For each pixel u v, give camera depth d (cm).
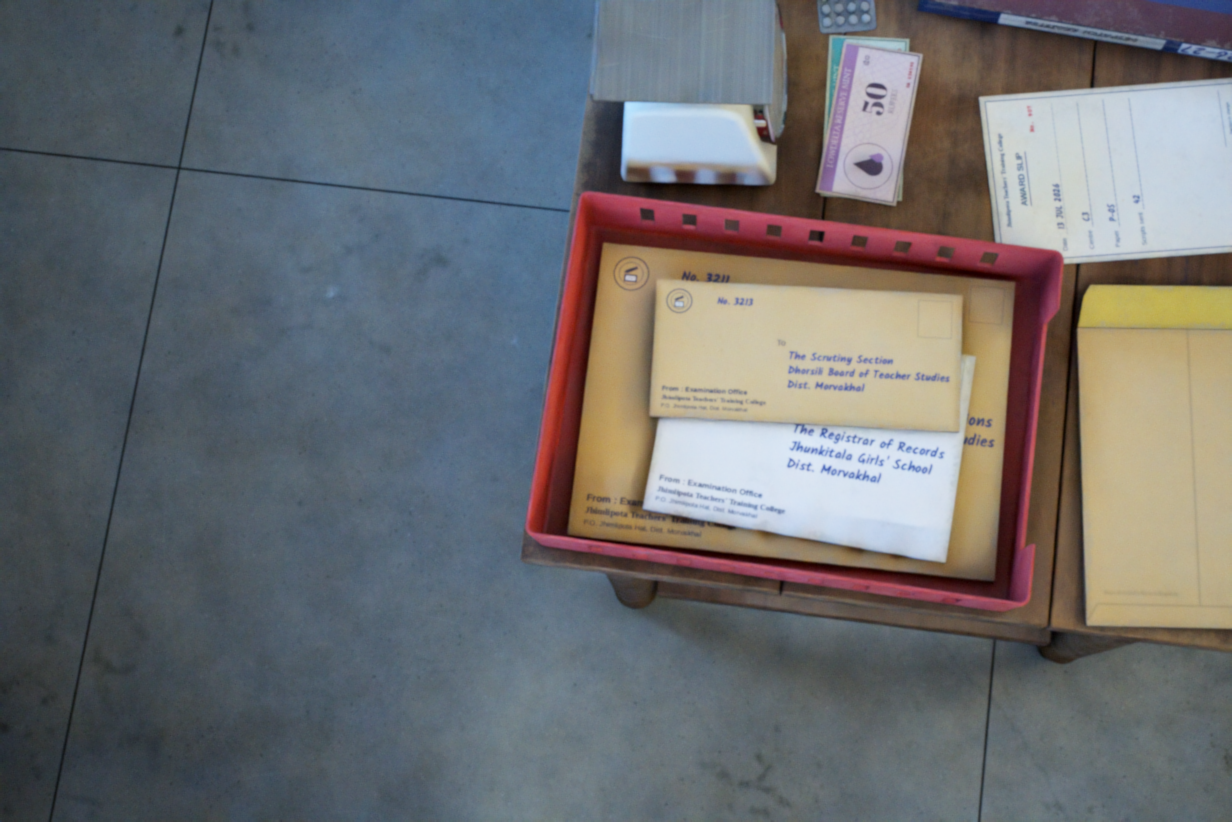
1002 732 205.1
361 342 220.1
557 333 132.7
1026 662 206.8
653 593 204.1
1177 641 132.1
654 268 139.3
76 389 220.8
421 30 229.2
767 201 141.7
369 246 222.9
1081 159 140.9
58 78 230.5
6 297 224.1
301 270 222.7
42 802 209.5
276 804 207.9
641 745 207.1
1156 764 203.4
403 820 206.7
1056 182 140.6
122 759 210.1
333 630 212.2
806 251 139.9
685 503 134.1
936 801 203.8
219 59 229.8
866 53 143.9
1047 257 133.1
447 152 225.2
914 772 204.7
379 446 217.0
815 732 206.3
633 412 136.8
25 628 214.4
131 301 223.0
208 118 228.1
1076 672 206.2
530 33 228.2
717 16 125.2
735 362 135.6
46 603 214.9
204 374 220.3
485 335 219.4
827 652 208.3
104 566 215.5
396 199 224.1
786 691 207.6
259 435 218.2
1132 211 139.7
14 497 218.1
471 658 210.5
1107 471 134.6
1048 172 140.8
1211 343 136.3
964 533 133.4
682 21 125.2
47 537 216.8
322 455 217.1
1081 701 205.4
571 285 135.2
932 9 143.8
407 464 216.3
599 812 205.7
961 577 132.7
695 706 207.8
